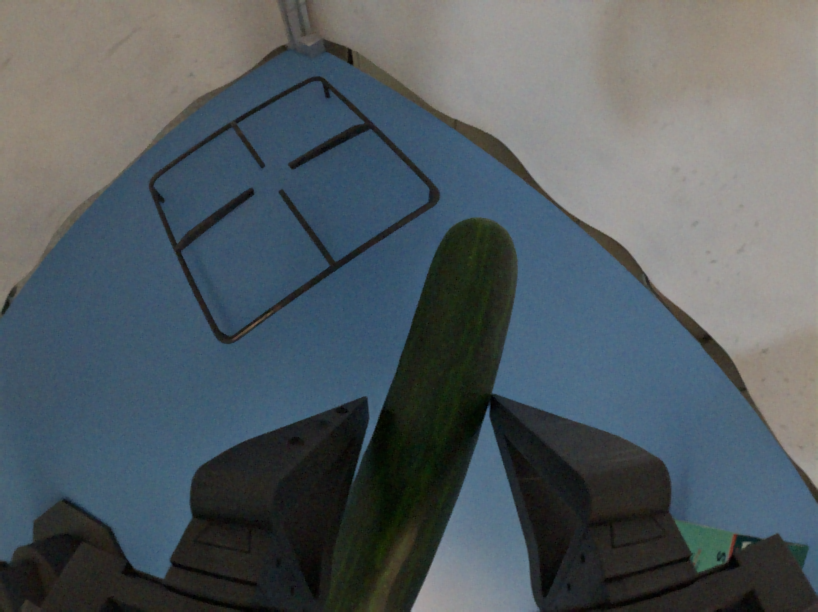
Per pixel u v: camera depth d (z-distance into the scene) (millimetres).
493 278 131
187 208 422
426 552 115
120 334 374
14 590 165
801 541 281
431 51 384
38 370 358
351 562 113
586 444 82
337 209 417
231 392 357
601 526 62
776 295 255
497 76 361
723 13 138
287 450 85
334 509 102
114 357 366
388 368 365
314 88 480
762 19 120
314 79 444
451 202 419
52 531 288
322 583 88
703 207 279
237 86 488
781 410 309
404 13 369
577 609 50
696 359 364
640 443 339
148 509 317
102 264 402
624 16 205
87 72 302
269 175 433
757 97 168
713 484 321
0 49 179
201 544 60
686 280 344
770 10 110
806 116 144
